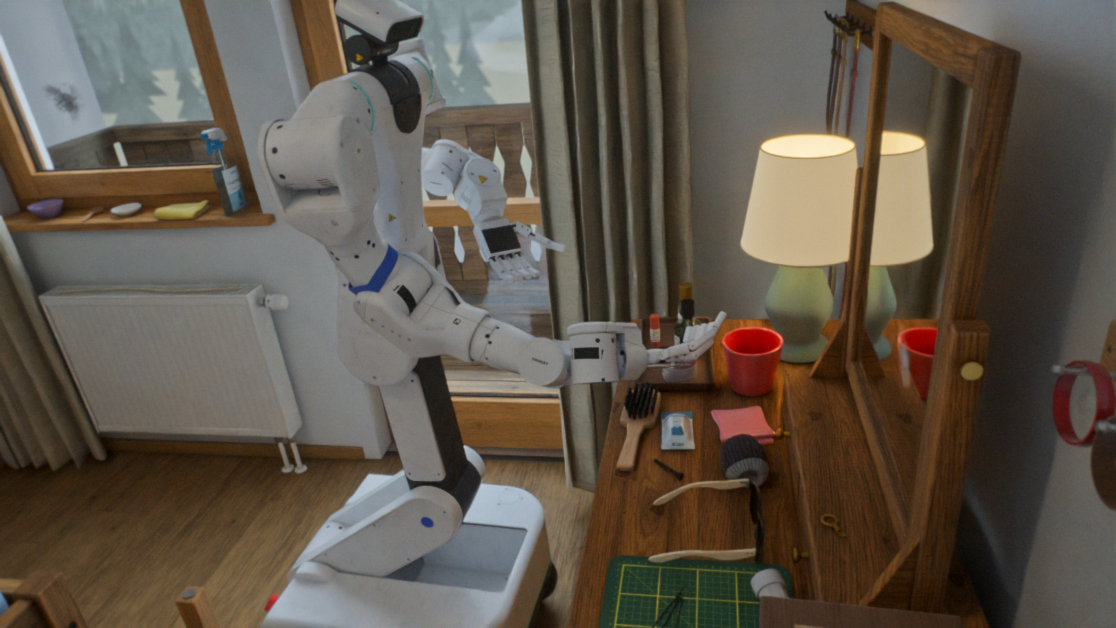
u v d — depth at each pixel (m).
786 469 1.184
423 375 1.497
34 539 2.513
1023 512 0.815
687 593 0.975
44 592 1.626
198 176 2.438
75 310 2.526
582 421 2.294
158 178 2.466
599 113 1.885
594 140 1.984
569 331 1.203
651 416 1.321
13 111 2.475
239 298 2.388
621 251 2.097
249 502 2.591
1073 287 0.701
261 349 2.463
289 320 2.541
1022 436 0.817
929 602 0.802
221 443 2.835
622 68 1.800
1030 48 0.795
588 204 2.033
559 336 2.205
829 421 1.153
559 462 2.643
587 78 1.907
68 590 1.687
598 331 1.183
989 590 0.916
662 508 1.128
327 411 2.692
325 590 1.687
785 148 1.420
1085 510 0.679
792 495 1.129
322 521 2.470
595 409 2.261
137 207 2.462
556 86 1.845
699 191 2.105
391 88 1.238
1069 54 0.709
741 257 2.172
